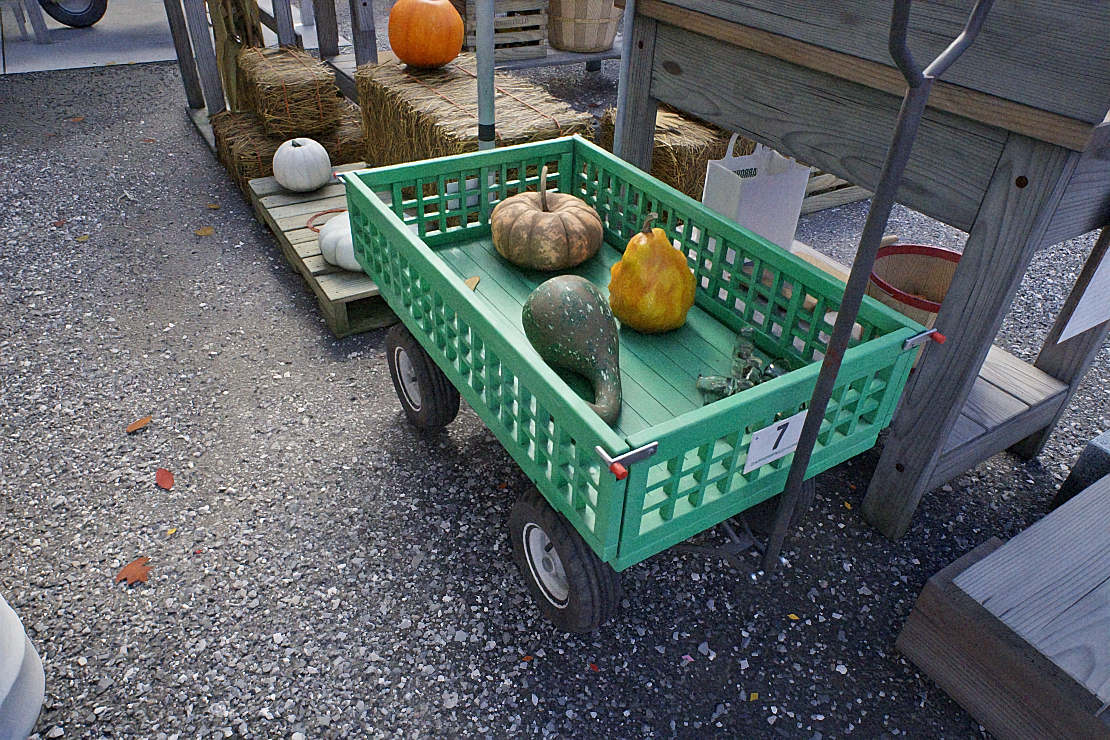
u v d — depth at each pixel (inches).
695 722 45.94
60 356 74.33
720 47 59.52
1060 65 38.07
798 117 54.91
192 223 100.06
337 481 61.73
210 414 68.02
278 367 74.34
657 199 61.32
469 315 44.68
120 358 74.41
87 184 108.92
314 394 71.05
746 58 57.55
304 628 50.19
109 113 135.60
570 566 44.83
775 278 52.41
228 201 106.33
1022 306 90.84
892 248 65.38
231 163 105.07
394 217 53.40
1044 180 41.54
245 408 68.93
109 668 47.36
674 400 50.07
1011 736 44.63
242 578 53.42
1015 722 44.10
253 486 60.87
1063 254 103.10
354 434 66.60
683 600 53.44
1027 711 43.18
